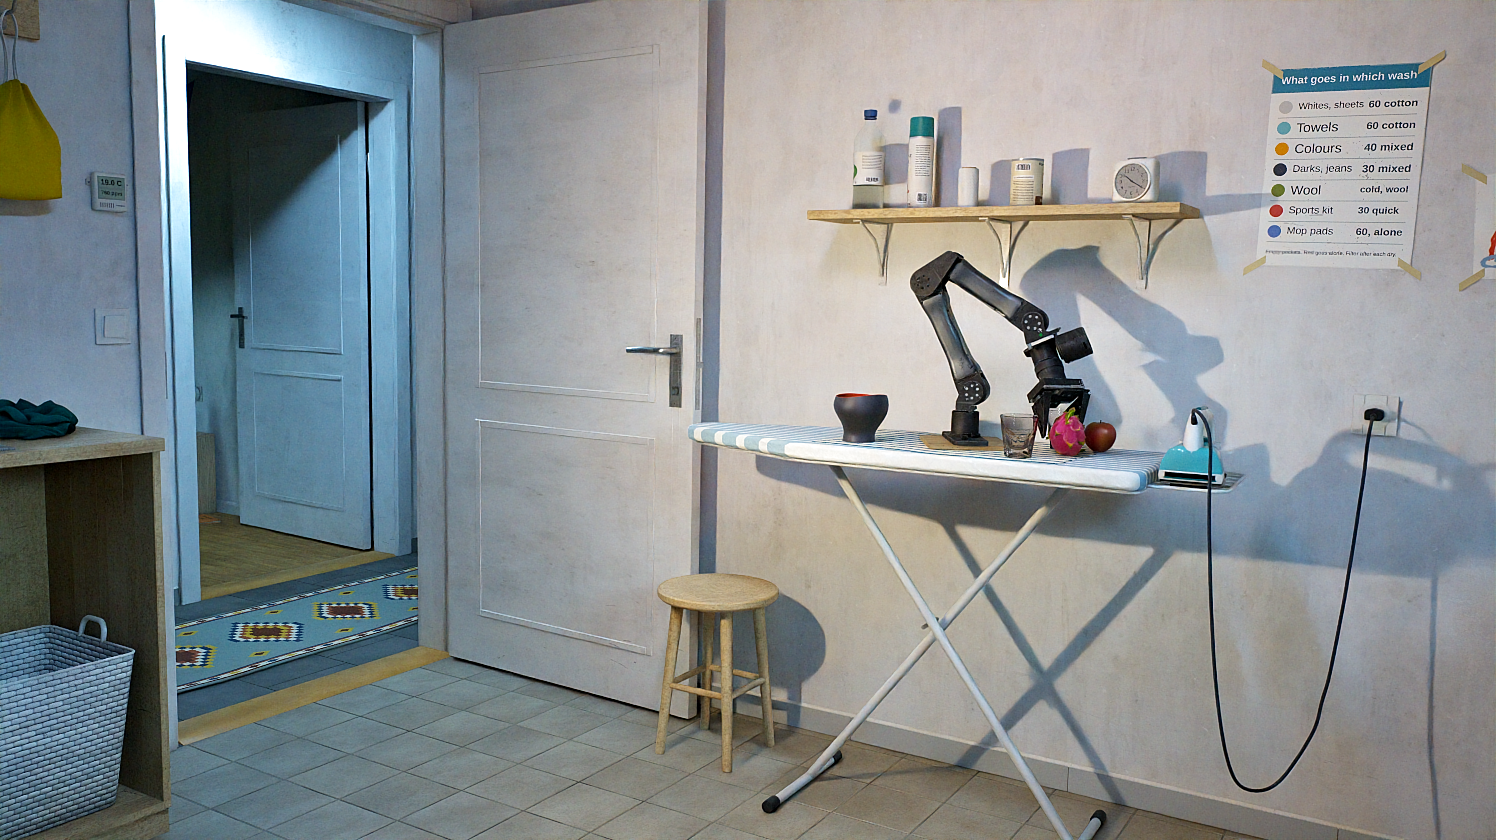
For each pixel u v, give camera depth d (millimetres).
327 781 2915
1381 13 2459
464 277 3721
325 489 5559
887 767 3071
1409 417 2490
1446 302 2438
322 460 5556
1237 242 2640
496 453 3702
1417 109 2437
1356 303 2525
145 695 2608
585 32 3374
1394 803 2562
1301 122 2552
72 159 2771
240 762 3020
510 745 3168
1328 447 2576
